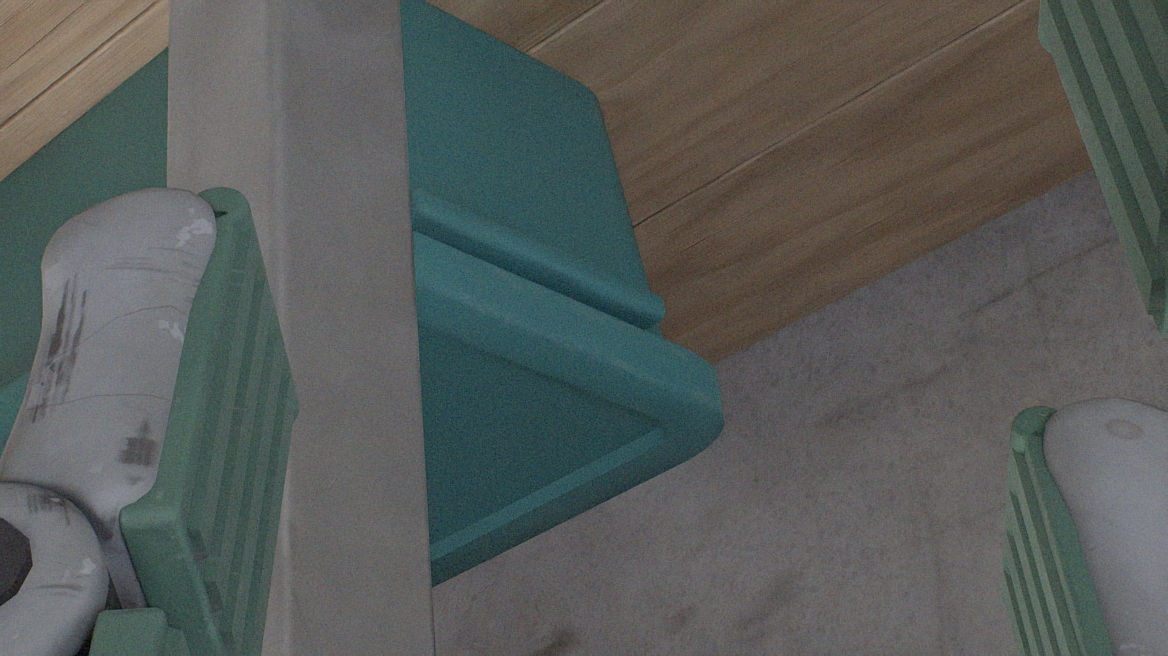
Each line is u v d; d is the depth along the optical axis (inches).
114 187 33.76
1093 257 42.28
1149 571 5.69
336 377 16.23
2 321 34.87
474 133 33.07
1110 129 4.59
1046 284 42.88
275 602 14.97
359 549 15.65
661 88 36.75
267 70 17.26
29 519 4.69
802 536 45.28
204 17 18.24
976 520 42.27
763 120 37.85
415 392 16.83
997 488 42.16
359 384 16.39
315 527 15.41
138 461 4.81
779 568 45.45
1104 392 41.11
